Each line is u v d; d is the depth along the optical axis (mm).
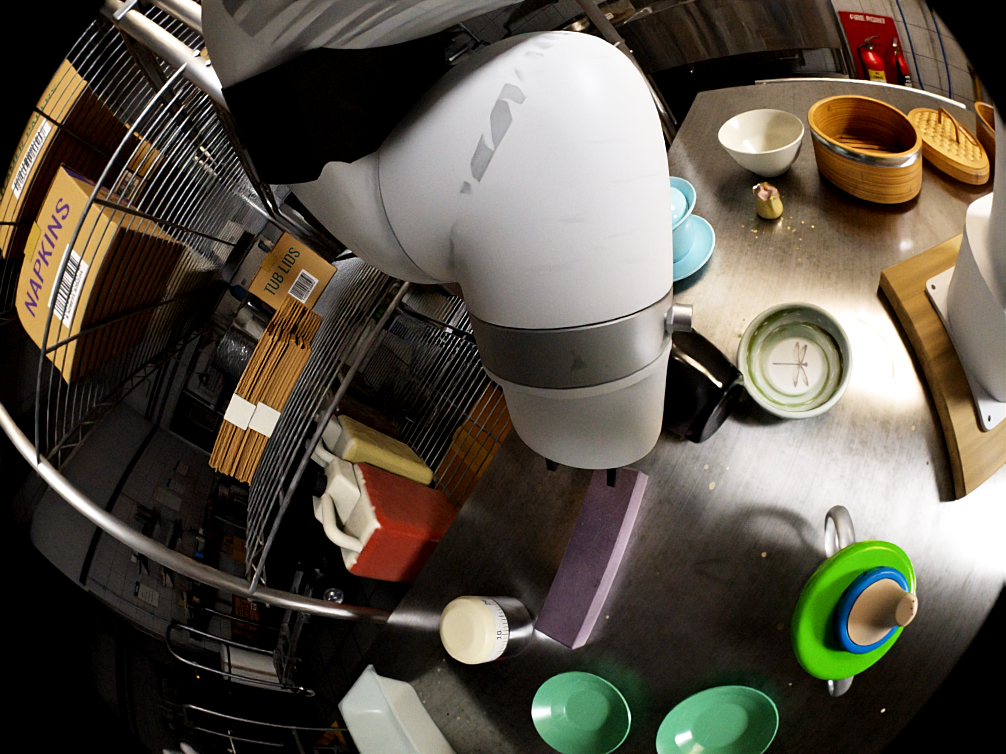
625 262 82
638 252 82
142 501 2019
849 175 182
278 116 59
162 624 1050
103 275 167
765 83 385
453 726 195
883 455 122
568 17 1629
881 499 111
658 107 473
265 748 1056
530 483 319
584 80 59
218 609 1860
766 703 80
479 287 98
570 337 92
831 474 149
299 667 1517
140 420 2959
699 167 379
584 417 120
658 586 193
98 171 187
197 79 126
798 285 224
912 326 121
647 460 255
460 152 74
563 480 297
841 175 194
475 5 50
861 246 184
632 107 64
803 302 197
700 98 461
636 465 259
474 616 208
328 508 433
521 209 77
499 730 175
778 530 158
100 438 1862
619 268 83
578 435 126
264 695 1611
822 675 51
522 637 215
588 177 70
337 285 686
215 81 139
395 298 306
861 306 172
